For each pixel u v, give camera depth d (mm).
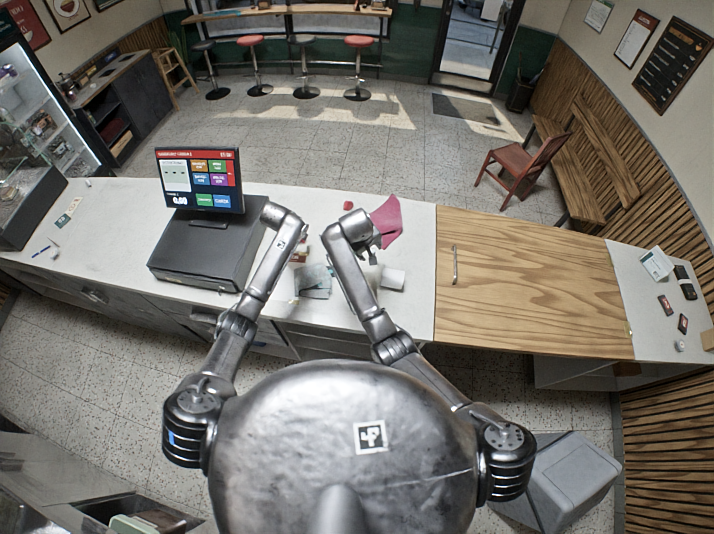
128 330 1938
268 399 361
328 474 315
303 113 3275
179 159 926
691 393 1089
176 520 1199
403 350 692
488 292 1103
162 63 3198
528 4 2482
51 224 1249
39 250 1162
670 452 1111
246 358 1890
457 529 287
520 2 2511
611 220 2001
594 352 980
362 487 308
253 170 2763
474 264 1163
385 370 402
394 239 1208
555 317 1054
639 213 1686
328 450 329
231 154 902
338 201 1306
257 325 776
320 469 318
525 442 364
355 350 1520
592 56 2106
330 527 160
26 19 1387
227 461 319
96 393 1687
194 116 3316
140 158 2923
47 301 2012
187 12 3005
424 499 301
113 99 2436
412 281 1119
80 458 1451
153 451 1547
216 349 593
